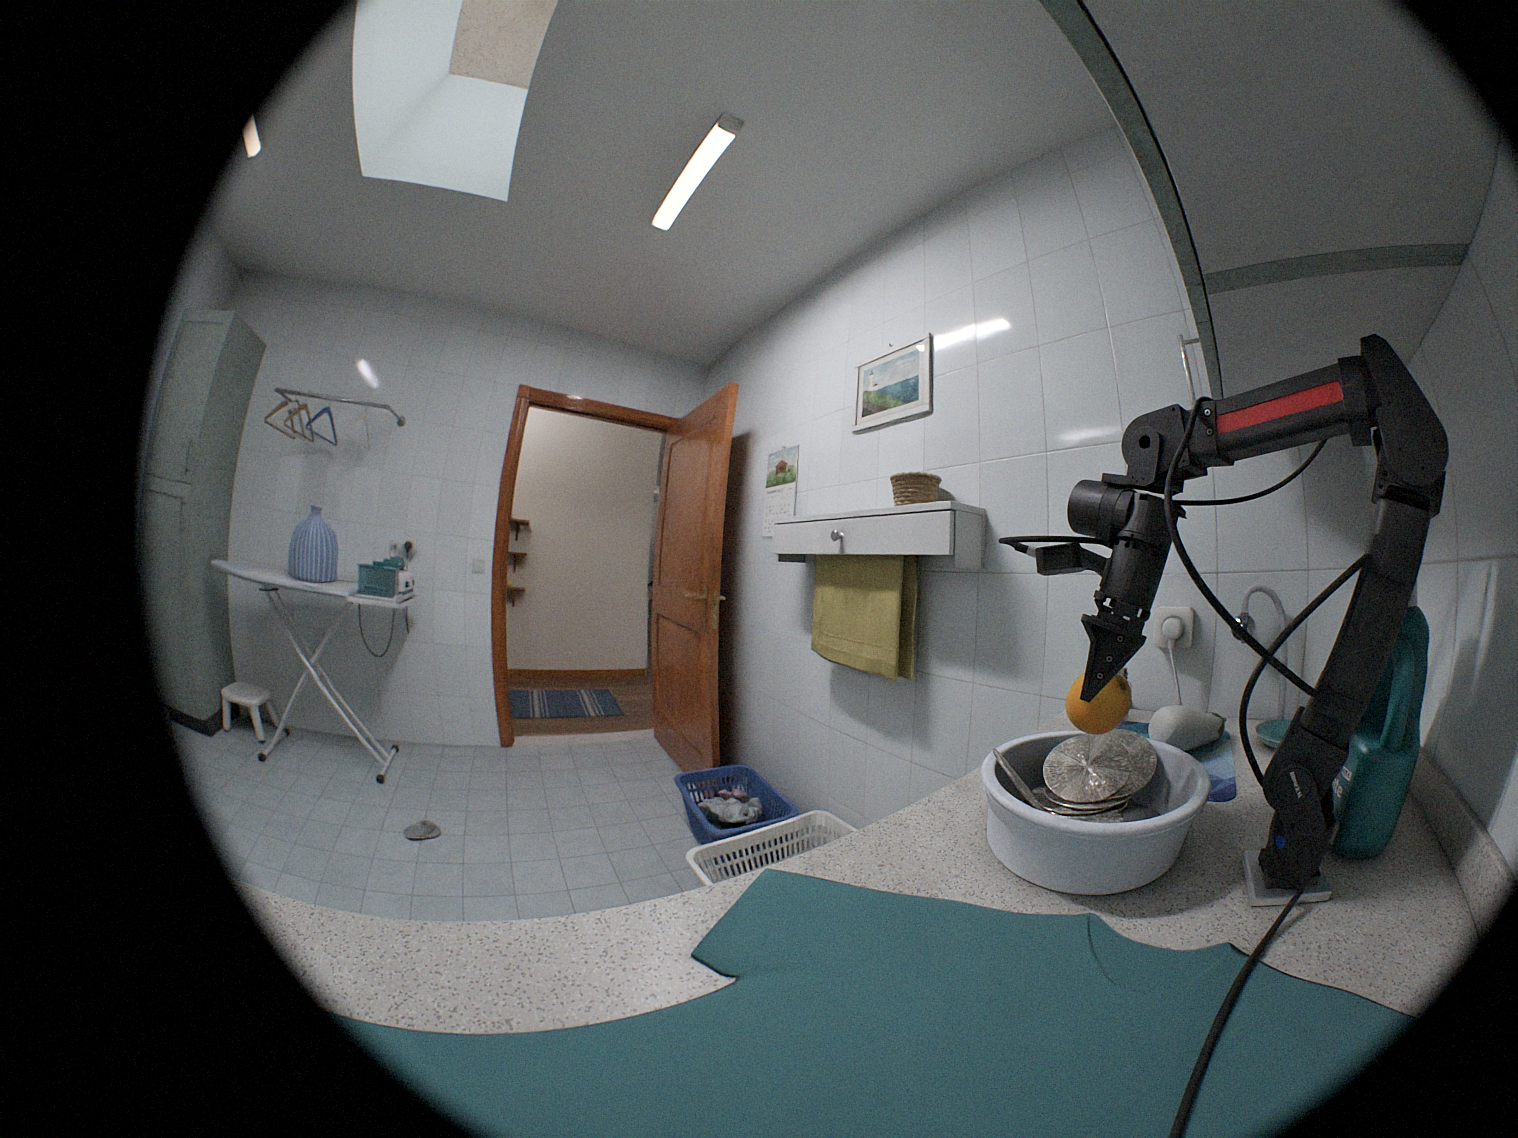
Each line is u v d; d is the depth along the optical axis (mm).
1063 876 259
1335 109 70
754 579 1968
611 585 3572
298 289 660
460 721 1509
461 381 1643
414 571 1437
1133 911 212
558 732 2068
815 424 1748
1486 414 105
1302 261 207
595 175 1064
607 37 531
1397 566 152
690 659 1924
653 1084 62
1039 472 1030
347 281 943
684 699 1964
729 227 1486
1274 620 597
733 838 1134
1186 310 767
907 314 1432
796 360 1933
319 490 986
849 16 611
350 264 853
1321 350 312
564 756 1800
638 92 765
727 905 241
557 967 123
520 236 1259
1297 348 328
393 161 572
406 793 878
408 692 1307
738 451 2250
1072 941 193
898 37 679
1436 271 112
